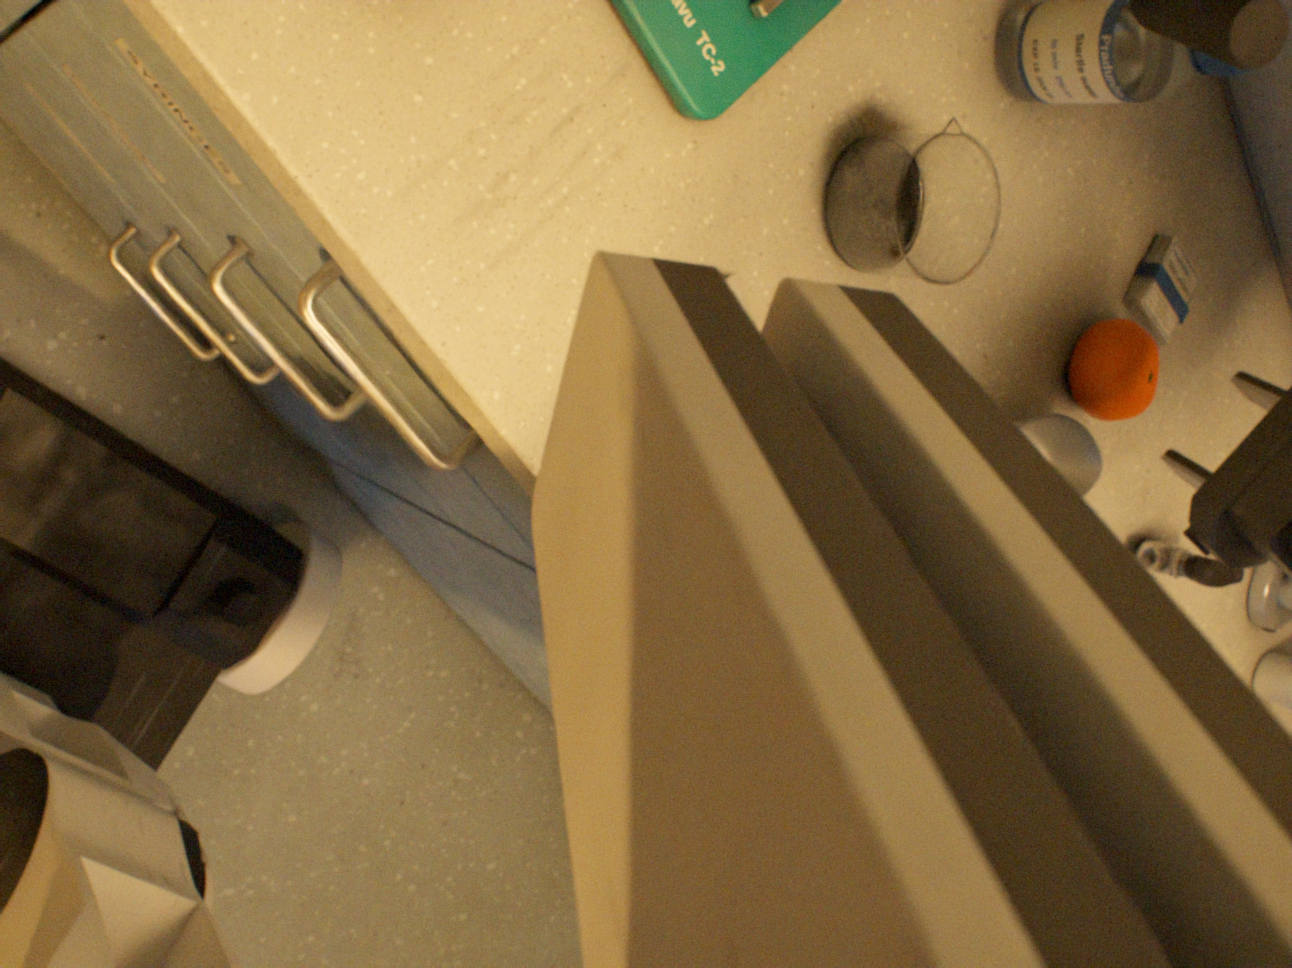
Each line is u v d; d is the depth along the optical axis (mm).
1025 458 58
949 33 694
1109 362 782
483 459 764
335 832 1620
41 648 1193
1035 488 56
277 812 1566
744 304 649
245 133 510
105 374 1330
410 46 523
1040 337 797
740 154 632
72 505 1159
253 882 1568
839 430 65
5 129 1216
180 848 798
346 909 1655
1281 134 852
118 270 1036
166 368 1366
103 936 622
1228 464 656
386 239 538
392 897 1692
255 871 1567
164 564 1223
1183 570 880
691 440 52
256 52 488
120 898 713
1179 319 854
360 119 519
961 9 695
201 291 1041
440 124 539
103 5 592
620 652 60
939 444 58
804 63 642
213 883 827
